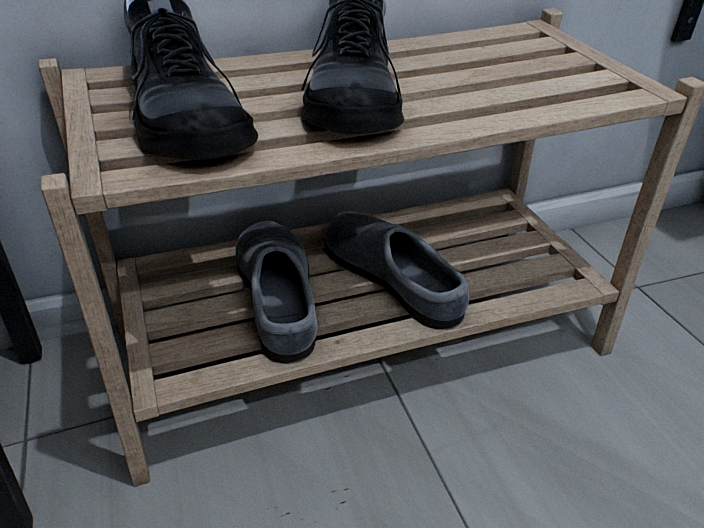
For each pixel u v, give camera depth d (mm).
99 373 934
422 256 899
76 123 675
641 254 867
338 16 709
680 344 997
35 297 954
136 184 587
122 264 933
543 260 955
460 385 922
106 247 901
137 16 665
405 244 934
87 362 950
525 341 994
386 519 762
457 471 814
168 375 930
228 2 814
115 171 603
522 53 855
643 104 729
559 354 974
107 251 905
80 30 781
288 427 860
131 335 821
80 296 621
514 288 922
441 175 1073
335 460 821
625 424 878
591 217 1233
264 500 779
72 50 789
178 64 635
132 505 776
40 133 830
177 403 743
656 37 1064
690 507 790
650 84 769
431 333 830
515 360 962
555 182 1169
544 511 776
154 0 670
